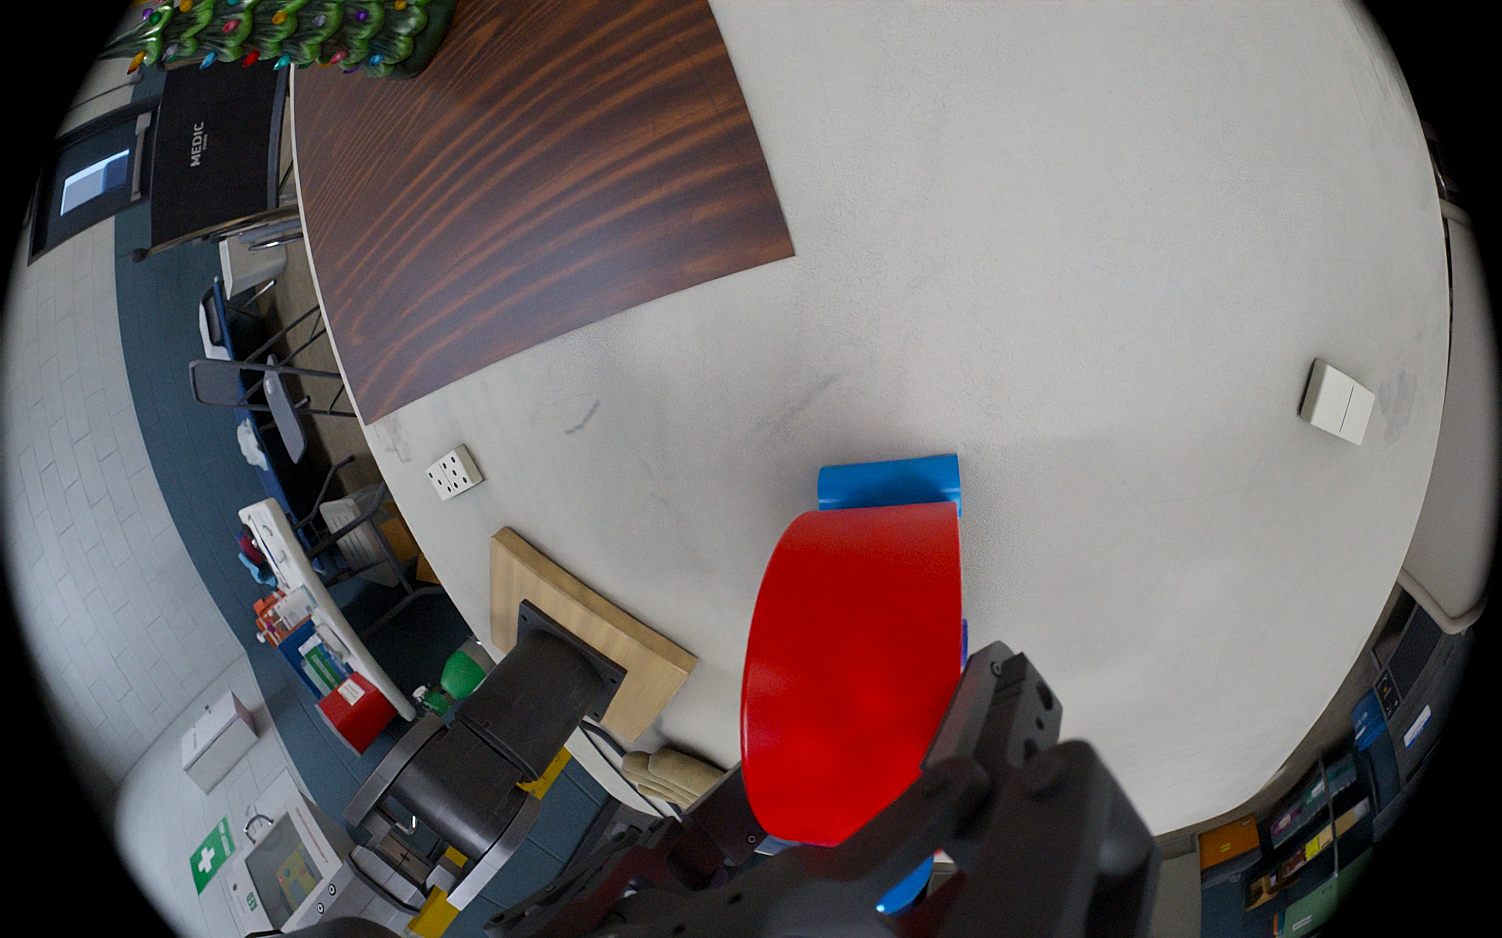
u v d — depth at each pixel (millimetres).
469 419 236
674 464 197
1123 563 145
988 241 123
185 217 394
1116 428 129
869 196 129
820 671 91
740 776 115
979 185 116
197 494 1458
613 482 214
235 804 513
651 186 149
